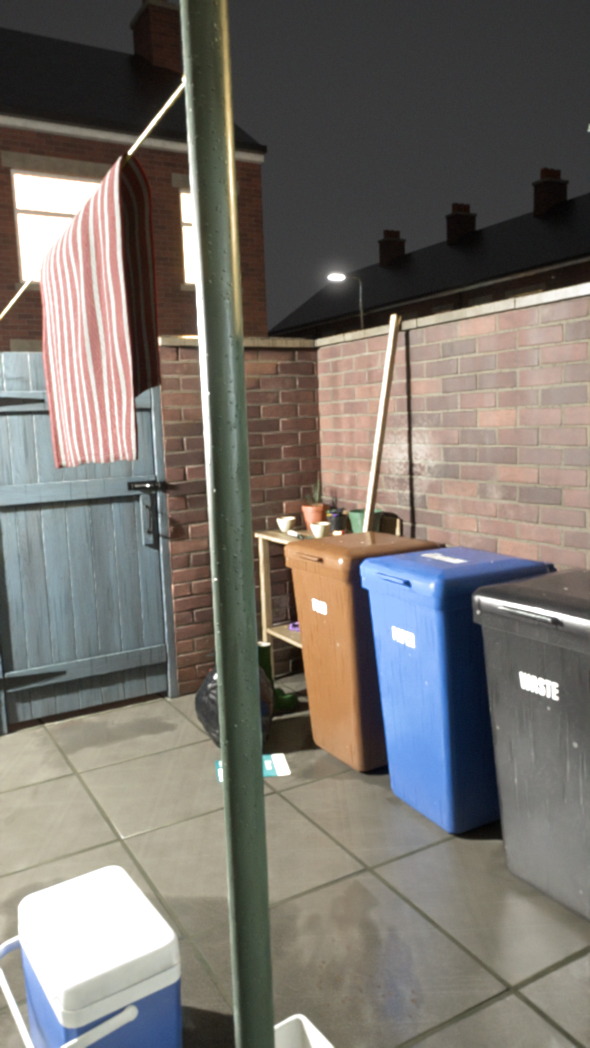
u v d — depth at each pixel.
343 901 2.320
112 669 3.908
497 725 2.313
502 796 2.349
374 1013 1.887
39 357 3.616
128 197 0.989
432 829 2.698
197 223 0.718
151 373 0.985
